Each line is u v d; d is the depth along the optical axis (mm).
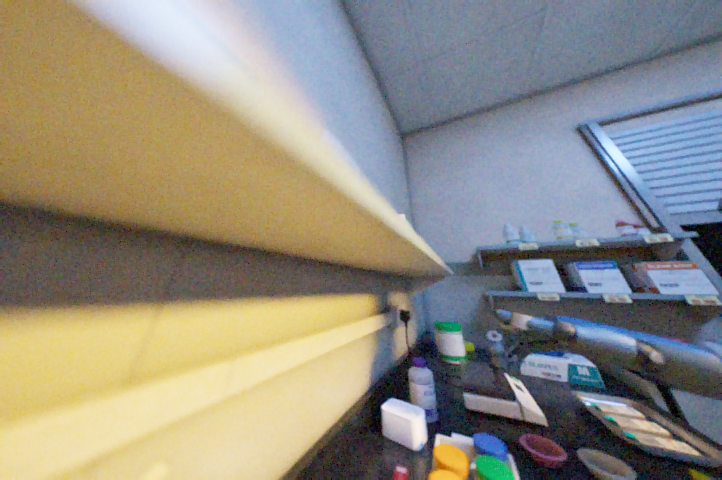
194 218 149
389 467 322
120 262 167
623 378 619
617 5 964
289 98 432
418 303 1055
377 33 1080
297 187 101
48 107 57
